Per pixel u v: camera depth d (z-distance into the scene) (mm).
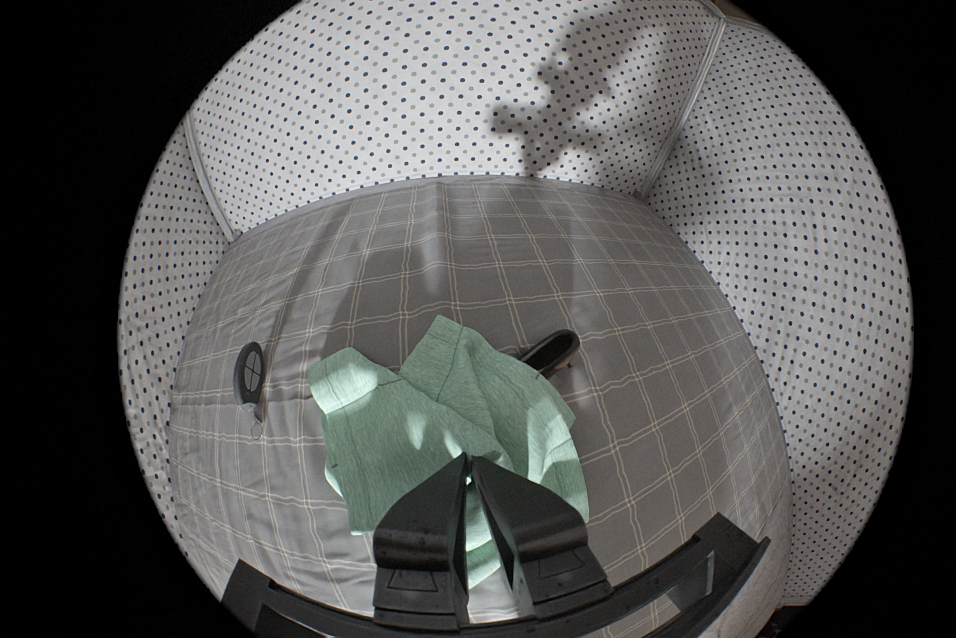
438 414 126
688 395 205
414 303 204
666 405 195
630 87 224
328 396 130
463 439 112
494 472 81
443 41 123
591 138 341
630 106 266
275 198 223
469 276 232
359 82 137
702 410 198
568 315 228
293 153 178
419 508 50
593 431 172
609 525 132
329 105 146
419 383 164
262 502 74
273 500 81
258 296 169
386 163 295
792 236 161
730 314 312
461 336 182
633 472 157
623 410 186
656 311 260
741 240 274
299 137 161
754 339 285
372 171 296
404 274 220
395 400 140
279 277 189
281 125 117
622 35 113
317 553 74
